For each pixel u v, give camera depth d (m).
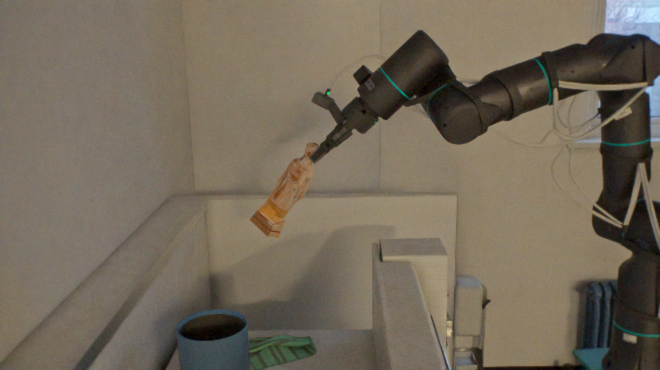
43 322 1.242
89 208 1.491
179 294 1.792
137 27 1.867
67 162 1.376
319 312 2.242
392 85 1.356
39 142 1.250
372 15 2.402
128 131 1.774
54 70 1.321
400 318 1.247
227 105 2.487
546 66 1.301
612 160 1.448
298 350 1.641
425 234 2.170
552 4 2.801
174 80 2.274
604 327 2.976
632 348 1.495
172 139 2.234
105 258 1.587
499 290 3.130
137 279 1.447
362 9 2.396
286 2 2.392
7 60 1.135
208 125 2.506
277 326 2.256
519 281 3.118
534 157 2.968
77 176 1.427
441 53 1.332
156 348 1.565
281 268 2.203
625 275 1.482
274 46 2.431
